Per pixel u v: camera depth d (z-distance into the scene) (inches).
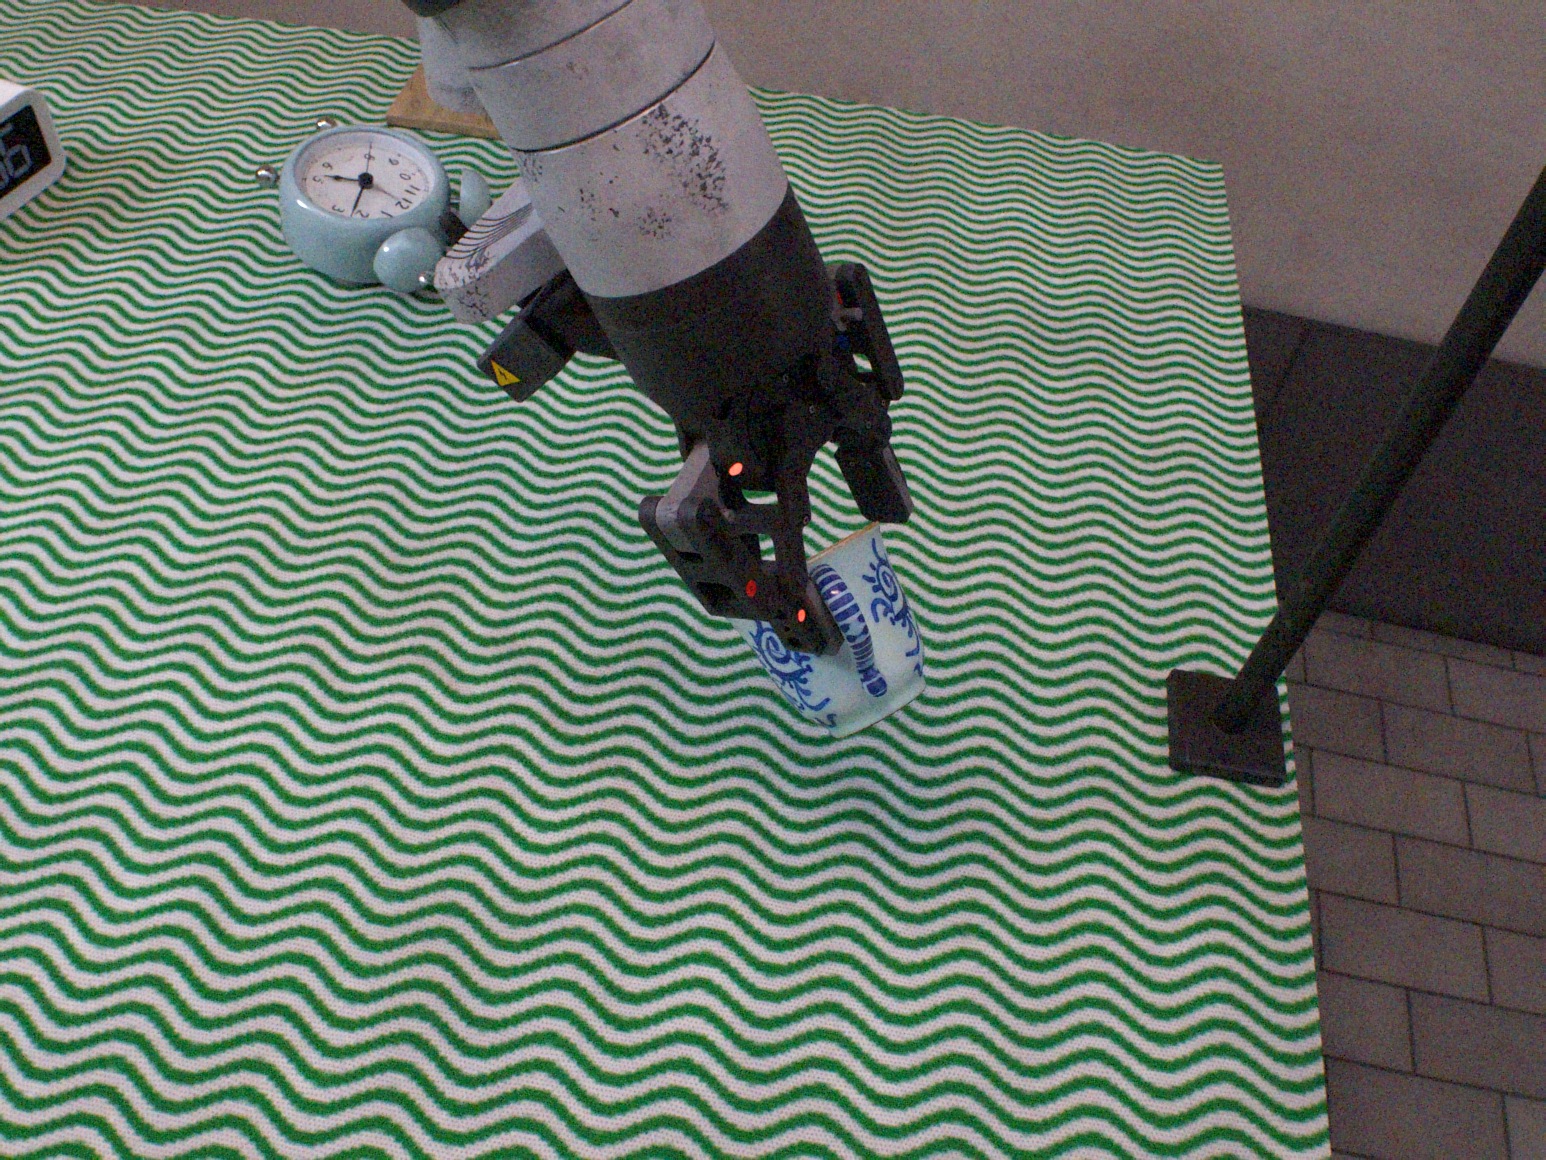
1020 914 23.99
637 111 13.58
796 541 17.68
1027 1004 22.89
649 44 13.30
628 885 23.82
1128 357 34.38
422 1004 22.11
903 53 50.07
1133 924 24.01
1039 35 48.29
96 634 26.45
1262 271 53.95
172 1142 20.31
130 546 27.98
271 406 30.99
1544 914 57.29
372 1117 20.84
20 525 28.12
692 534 16.03
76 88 39.33
